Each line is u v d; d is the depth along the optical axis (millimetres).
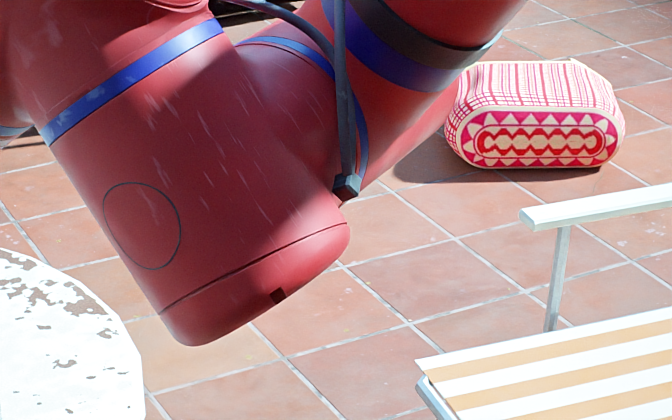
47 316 1387
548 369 1985
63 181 3388
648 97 3801
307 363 2700
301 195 722
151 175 701
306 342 2764
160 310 733
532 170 3416
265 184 711
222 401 2593
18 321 1379
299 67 768
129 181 705
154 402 2592
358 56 782
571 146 3362
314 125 751
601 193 3306
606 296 2901
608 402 1912
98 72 697
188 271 708
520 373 1977
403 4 758
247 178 707
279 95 744
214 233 703
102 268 3022
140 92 698
